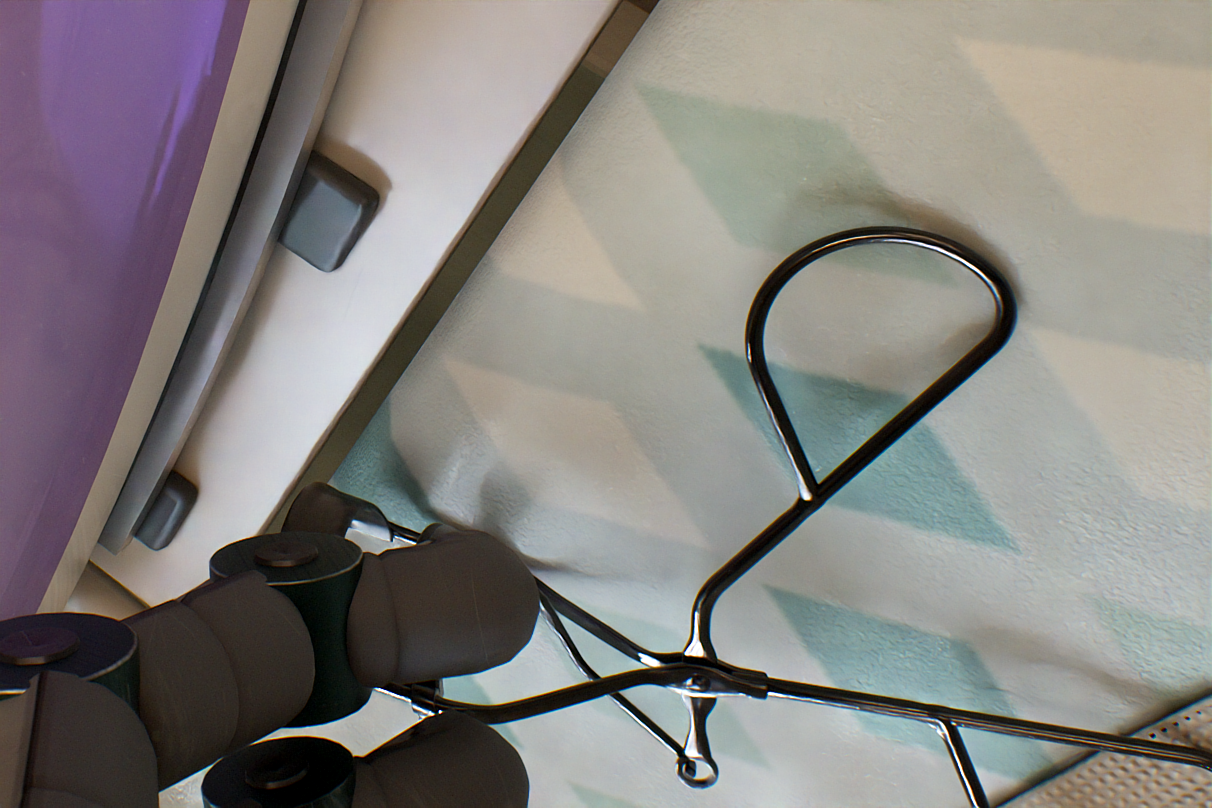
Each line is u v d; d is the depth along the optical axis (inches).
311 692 5.19
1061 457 5.87
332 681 5.28
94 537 8.85
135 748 4.20
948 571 6.26
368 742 8.21
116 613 10.39
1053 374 5.78
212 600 5.06
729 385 6.44
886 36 5.64
